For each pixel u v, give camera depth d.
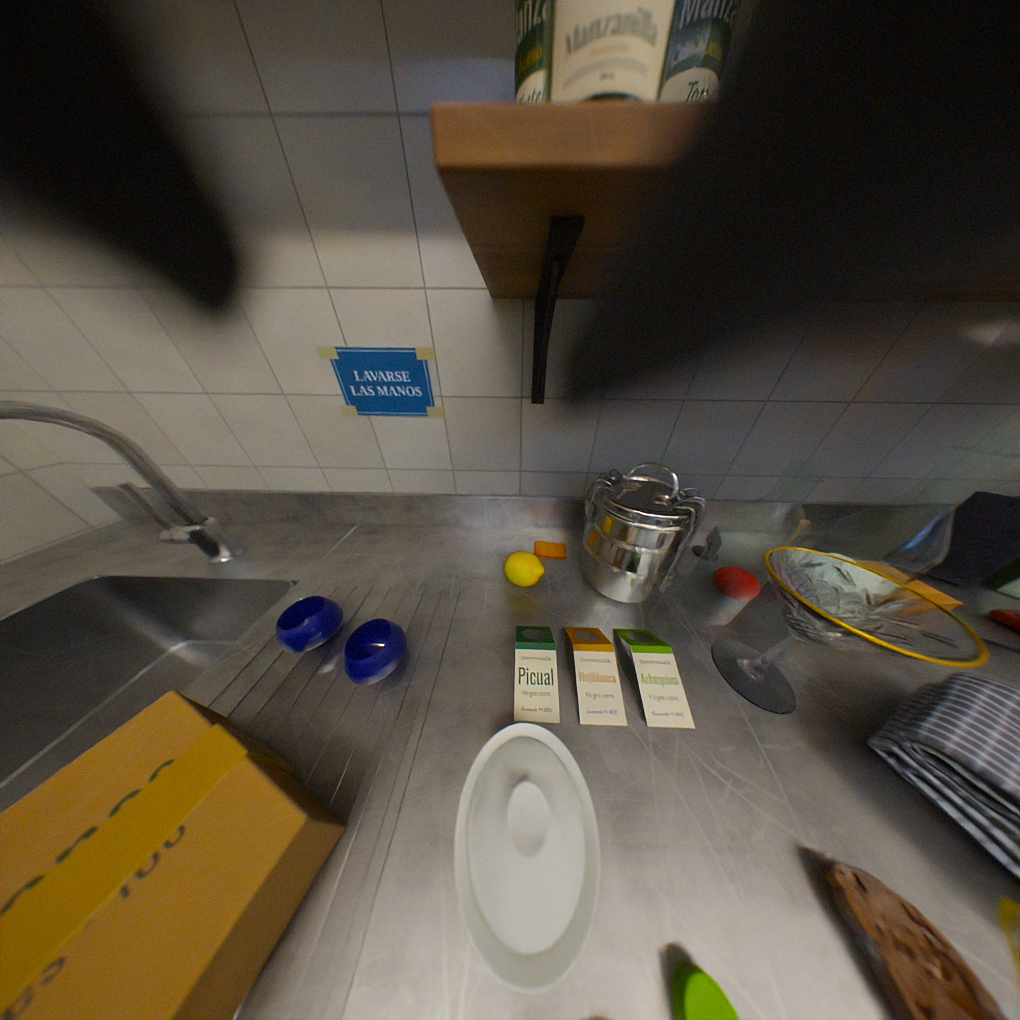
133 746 0.176
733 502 0.493
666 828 0.189
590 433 0.434
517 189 0.129
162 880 0.130
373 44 0.230
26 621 0.357
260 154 0.268
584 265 0.222
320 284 0.329
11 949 0.113
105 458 0.487
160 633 0.485
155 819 0.146
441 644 0.311
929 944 0.146
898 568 0.444
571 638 0.297
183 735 0.181
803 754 0.226
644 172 0.118
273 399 0.415
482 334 0.355
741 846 0.182
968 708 0.209
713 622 0.344
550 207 0.143
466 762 0.219
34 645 0.363
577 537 0.517
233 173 0.276
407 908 0.160
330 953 0.147
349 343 0.366
